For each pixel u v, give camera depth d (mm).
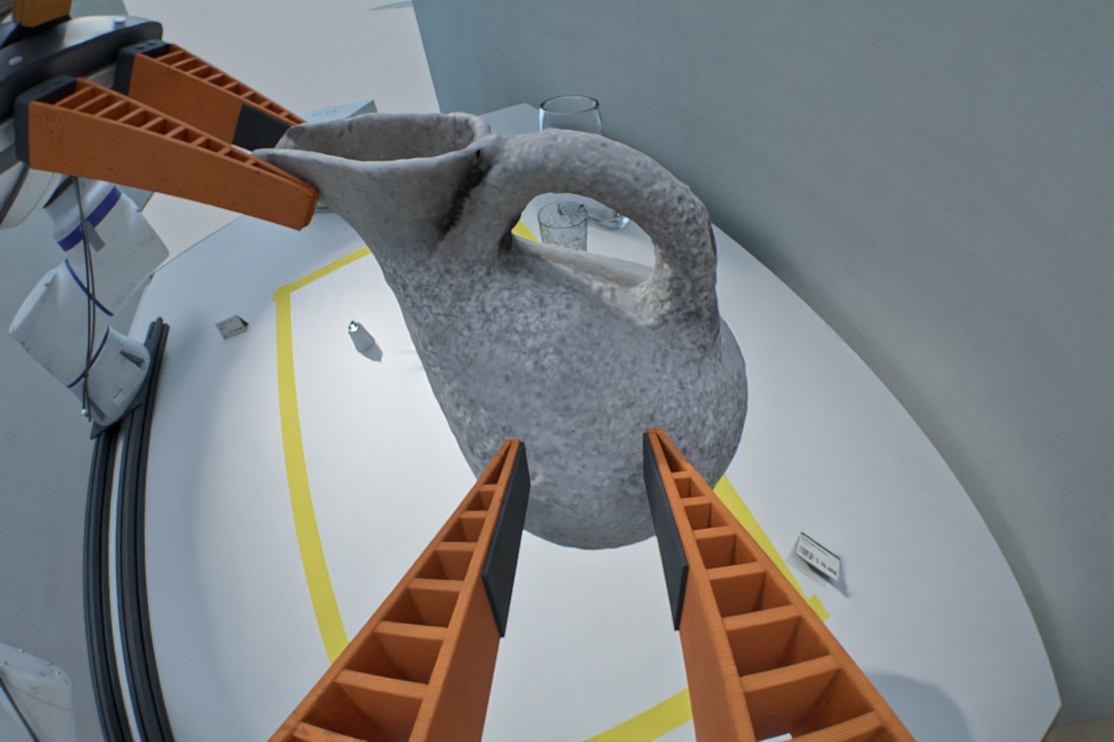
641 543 400
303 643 362
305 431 528
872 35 259
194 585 402
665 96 664
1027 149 159
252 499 474
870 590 318
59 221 346
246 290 751
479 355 126
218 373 621
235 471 501
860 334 508
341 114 688
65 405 1209
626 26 631
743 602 53
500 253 124
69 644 679
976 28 136
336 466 492
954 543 313
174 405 593
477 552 65
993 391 301
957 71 190
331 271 730
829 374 479
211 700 308
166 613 374
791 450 431
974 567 285
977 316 302
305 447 513
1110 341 121
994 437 309
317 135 116
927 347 393
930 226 326
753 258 619
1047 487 223
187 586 400
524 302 124
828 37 314
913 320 404
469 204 110
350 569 413
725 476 427
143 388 569
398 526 439
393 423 519
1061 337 189
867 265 448
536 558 405
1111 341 119
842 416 442
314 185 109
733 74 493
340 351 605
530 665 341
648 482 97
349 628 373
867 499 377
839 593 327
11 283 895
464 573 69
